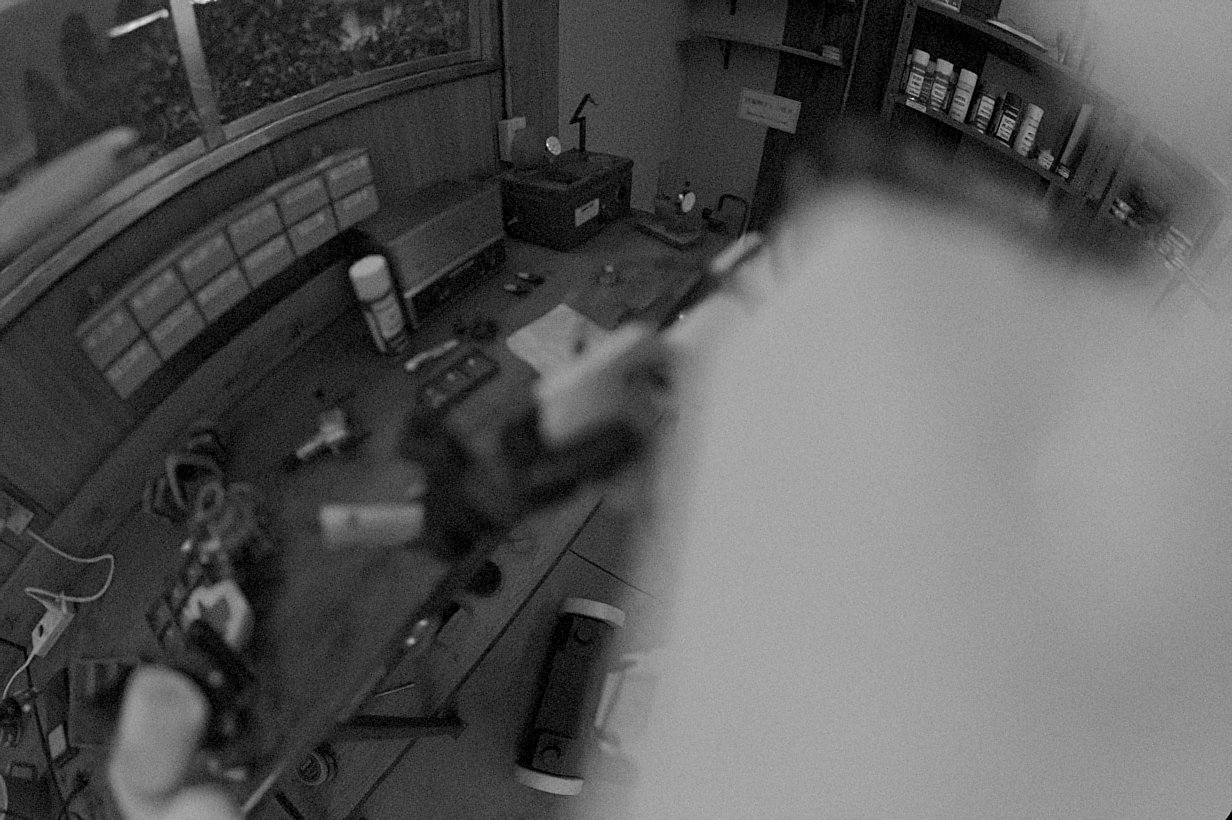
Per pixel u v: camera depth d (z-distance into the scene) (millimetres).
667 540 200
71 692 196
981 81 965
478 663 994
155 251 416
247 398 682
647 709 59
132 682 154
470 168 1019
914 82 949
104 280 343
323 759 666
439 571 508
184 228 452
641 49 1340
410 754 898
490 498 348
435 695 899
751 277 435
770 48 1375
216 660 274
